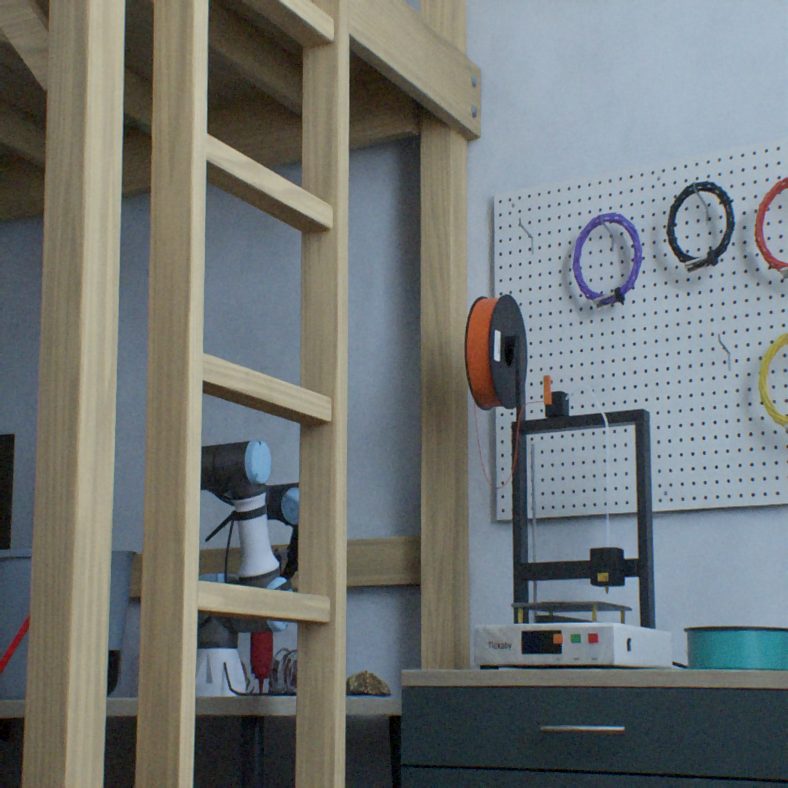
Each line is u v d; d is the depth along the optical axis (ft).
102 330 7.669
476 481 11.420
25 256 14.104
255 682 12.225
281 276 12.587
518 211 11.428
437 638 11.085
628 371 10.817
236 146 12.447
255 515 10.175
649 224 10.874
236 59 10.881
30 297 14.010
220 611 7.799
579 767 8.897
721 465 10.391
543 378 10.219
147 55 11.649
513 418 11.238
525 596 10.215
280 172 12.722
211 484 10.297
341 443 8.926
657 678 8.721
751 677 8.453
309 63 9.330
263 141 12.311
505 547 11.230
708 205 10.667
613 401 10.848
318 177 9.192
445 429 11.262
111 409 7.691
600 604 9.432
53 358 7.606
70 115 7.745
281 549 12.085
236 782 12.201
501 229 11.484
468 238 11.712
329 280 9.059
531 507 11.075
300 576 8.908
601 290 11.001
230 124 12.507
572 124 11.373
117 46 7.940
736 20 10.817
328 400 8.899
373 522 11.840
